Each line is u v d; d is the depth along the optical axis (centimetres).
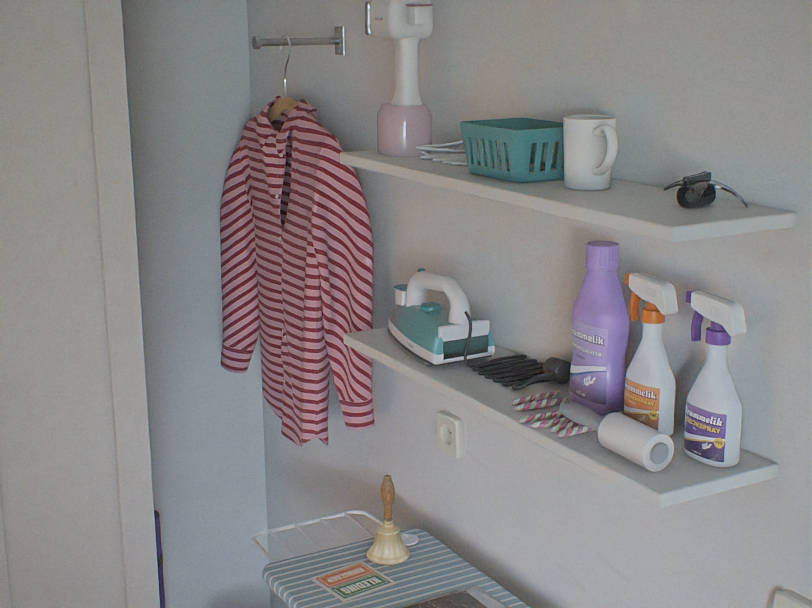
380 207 253.4
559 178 183.0
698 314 161.6
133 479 248.3
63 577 246.2
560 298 201.1
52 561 244.3
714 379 159.1
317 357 247.3
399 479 261.8
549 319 204.7
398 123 210.8
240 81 305.8
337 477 290.7
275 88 293.5
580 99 189.7
